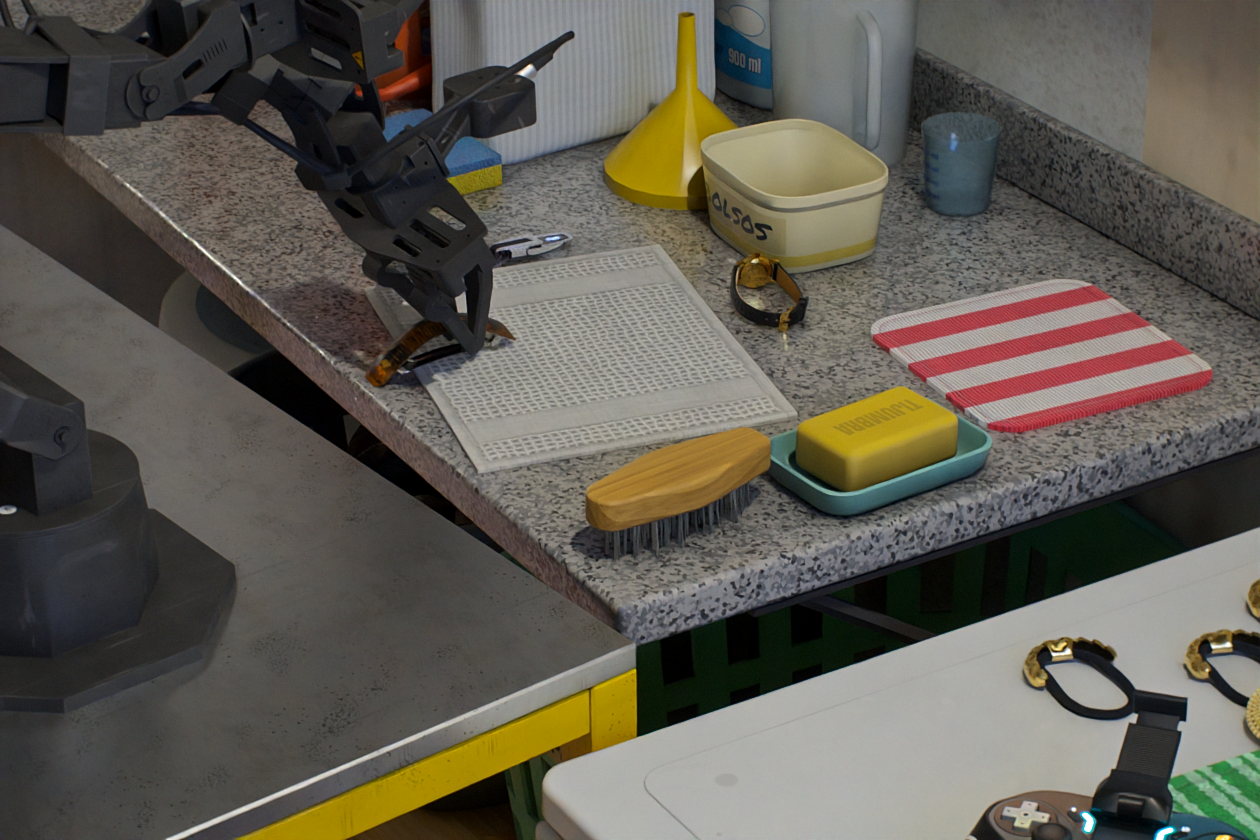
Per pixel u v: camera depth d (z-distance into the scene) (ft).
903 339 6.664
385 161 6.296
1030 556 7.615
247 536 5.957
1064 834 4.971
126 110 5.383
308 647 5.601
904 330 6.702
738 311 6.775
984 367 6.543
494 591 5.767
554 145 7.596
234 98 6.091
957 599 7.764
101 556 5.512
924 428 6.082
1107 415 6.373
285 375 8.100
